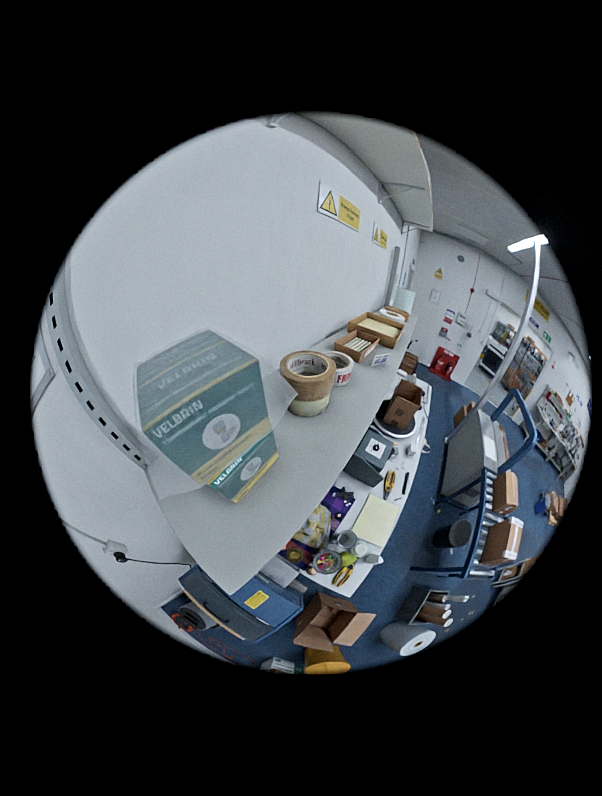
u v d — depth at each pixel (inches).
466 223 31.12
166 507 6.89
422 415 46.08
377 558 17.06
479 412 53.39
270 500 8.85
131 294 5.25
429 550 37.54
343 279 25.31
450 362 121.31
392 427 40.69
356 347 22.72
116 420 6.17
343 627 13.75
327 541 22.21
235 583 4.55
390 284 46.24
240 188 5.73
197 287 9.31
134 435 8.80
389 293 48.37
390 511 26.36
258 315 15.82
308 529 23.21
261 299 15.05
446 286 90.97
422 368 135.41
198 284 9.24
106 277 2.85
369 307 42.67
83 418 3.96
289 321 20.15
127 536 6.66
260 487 9.40
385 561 38.17
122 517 6.80
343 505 28.03
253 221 9.06
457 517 45.39
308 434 12.64
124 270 3.83
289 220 11.41
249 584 11.43
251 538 6.94
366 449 28.80
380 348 24.01
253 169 4.58
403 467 33.90
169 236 5.04
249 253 11.02
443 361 121.28
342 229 17.82
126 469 8.14
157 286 6.65
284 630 14.99
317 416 13.97
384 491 29.68
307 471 10.48
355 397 15.87
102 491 5.07
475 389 120.87
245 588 10.78
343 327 34.26
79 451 3.31
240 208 7.32
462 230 41.59
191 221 5.45
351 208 15.79
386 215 24.86
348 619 16.69
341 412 14.42
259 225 9.74
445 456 71.35
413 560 36.00
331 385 12.69
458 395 111.12
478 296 75.61
